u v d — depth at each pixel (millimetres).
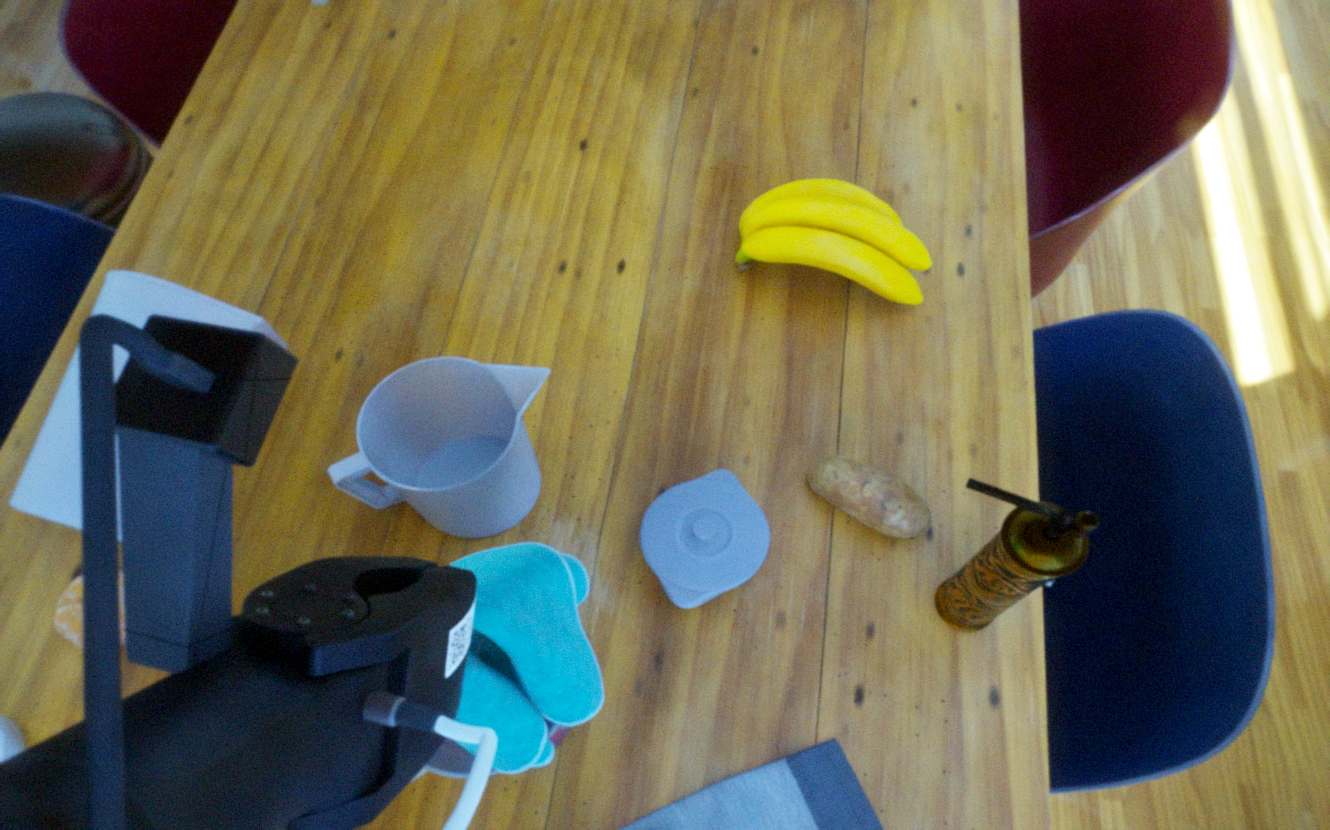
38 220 984
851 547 763
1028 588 601
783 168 954
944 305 871
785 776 677
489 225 929
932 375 836
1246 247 1808
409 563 403
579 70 1028
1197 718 705
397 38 1060
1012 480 787
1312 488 1573
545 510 786
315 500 795
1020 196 929
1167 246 1814
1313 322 1725
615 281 893
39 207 977
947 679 712
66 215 996
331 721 298
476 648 533
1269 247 1807
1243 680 687
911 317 865
